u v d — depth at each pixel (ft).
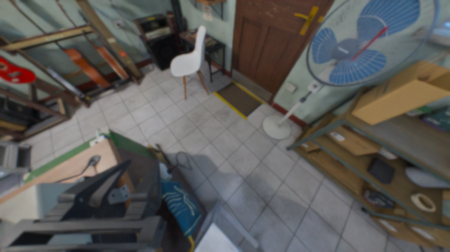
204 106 5.498
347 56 1.822
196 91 6.021
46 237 0.409
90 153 1.355
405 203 2.452
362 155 2.976
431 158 1.880
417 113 2.250
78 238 0.690
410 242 2.879
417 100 1.652
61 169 1.259
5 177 3.782
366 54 1.670
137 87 6.111
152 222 0.398
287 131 4.743
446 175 1.747
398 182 2.654
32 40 3.688
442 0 1.689
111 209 0.950
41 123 4.637
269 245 3.041
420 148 1.969
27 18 3.592
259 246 2.660
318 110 4.007
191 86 6.216
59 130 4.711
